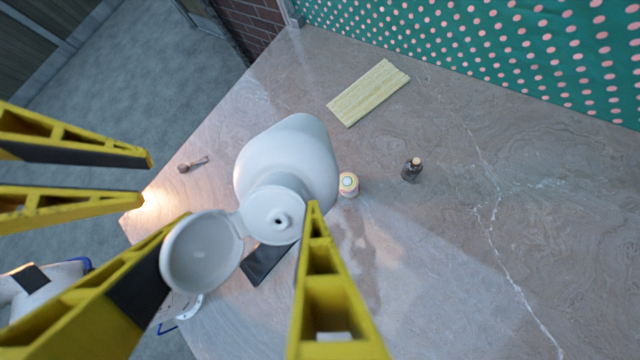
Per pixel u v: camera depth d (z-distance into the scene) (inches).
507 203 17.30
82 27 121.92
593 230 15.30
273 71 29.98
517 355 14.39
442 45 20.78
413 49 23.27
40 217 2.71
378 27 23.82
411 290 17.27
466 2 16.63
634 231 14.68
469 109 20.57
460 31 18.67
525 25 15.48
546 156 17.56
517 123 18.97
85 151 3.10
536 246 15.92
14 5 102.02
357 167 21.92
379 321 17.21
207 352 20.27
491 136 19.24
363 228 19.85
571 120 17.86
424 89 22.57
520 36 16.21
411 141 21.19
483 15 16.62
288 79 28.66
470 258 16.84
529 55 16.84
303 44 30.00
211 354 20.10
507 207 17.21
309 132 4.99
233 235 3.89
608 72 14.67
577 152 17.04
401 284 17.59
